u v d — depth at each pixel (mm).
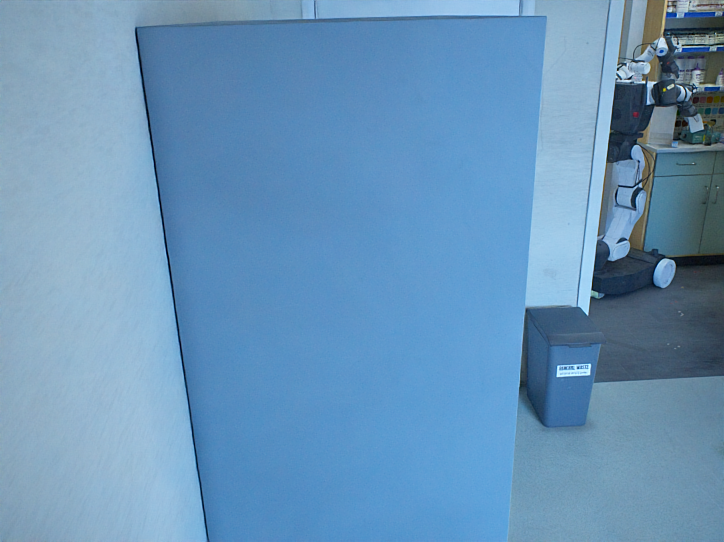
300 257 749
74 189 478
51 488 417
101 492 504
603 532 2396
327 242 745
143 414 624
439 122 702
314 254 749
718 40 4453
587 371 2881
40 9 433
